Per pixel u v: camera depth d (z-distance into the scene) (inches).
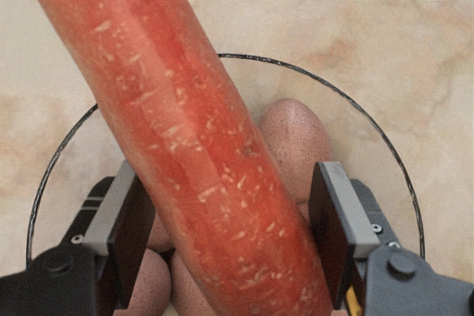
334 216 3.52
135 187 3.71
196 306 10.21
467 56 15.19
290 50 14.81
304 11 15.14
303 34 14.96
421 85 14.85
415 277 2.74
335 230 3.48
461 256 13.73
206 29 14.76
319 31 15.02
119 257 3.22
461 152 14.45
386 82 14.79
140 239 3.93
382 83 14.78
